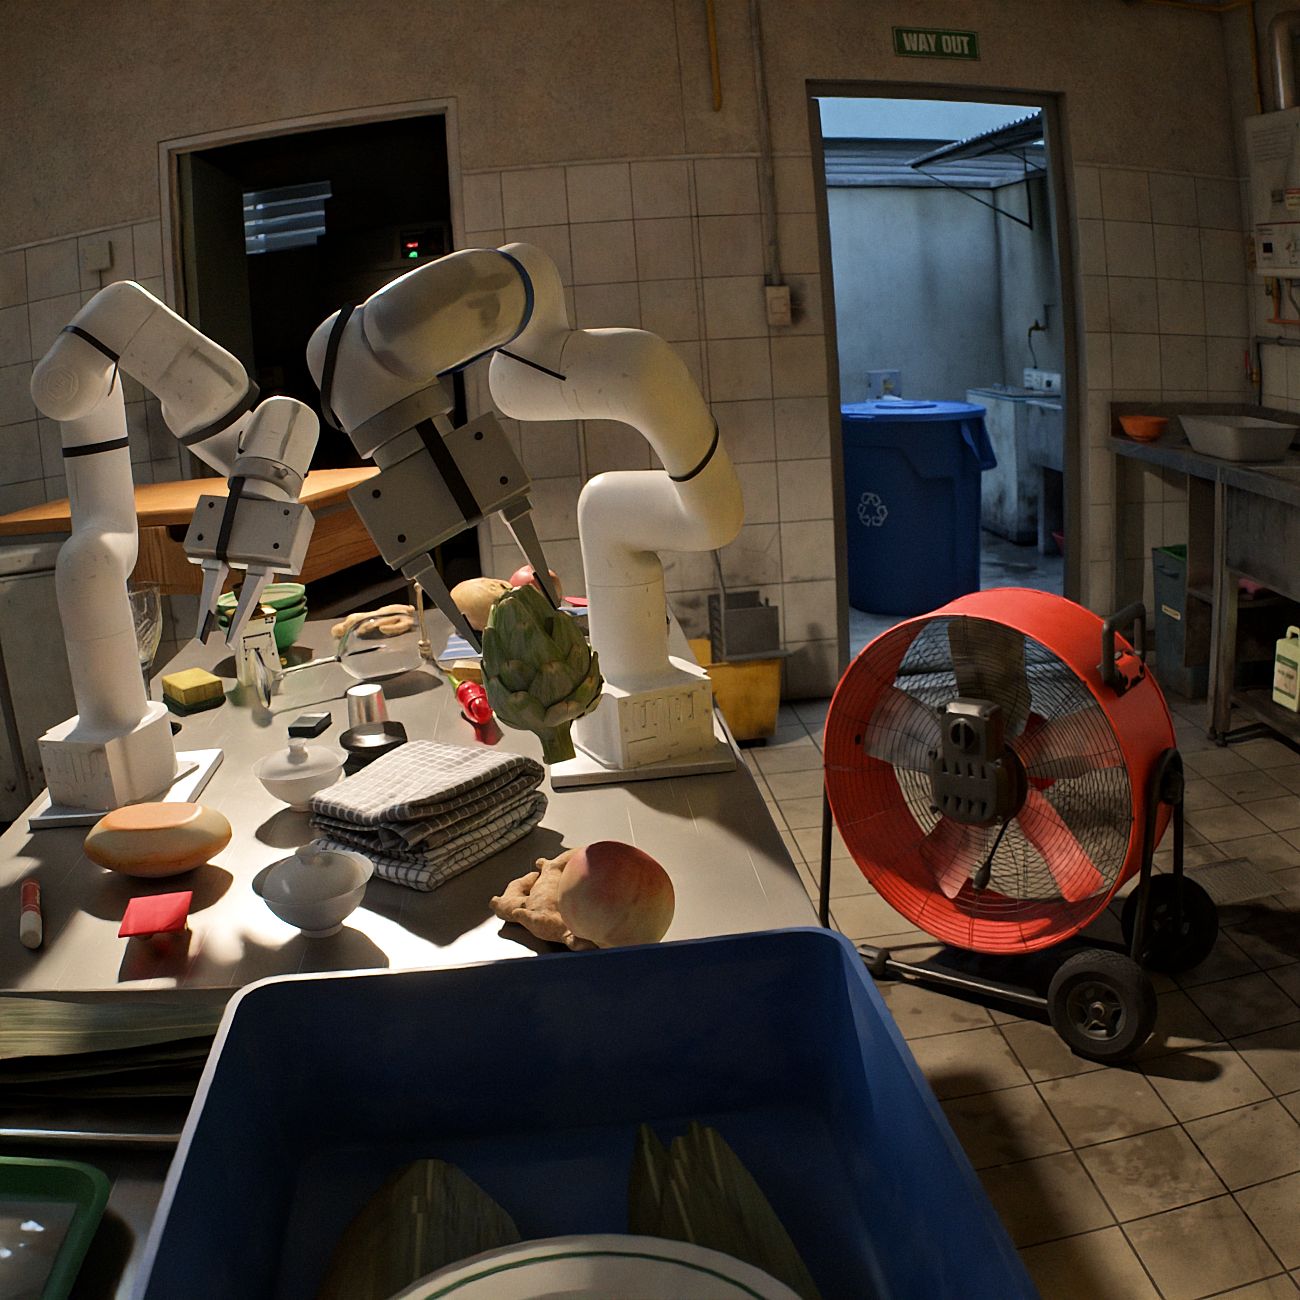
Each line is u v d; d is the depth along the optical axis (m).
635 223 3.640
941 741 2.162
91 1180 0.612
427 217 7.026
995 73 3.567
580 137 3.544
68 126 3.348
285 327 7.135
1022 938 2.231
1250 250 3.753
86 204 3.437
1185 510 4.057
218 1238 0.477
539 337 1.045
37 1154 0.663
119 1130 0.692
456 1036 0.630
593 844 0.871
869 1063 0.566
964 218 7.288
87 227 3.460
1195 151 3.681
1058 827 2.167
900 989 2.330
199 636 1.149
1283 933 2.331
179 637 3.880
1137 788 1.950
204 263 3.787
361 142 6.844
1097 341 3.860
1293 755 3.275
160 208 3.477
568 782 1.230
